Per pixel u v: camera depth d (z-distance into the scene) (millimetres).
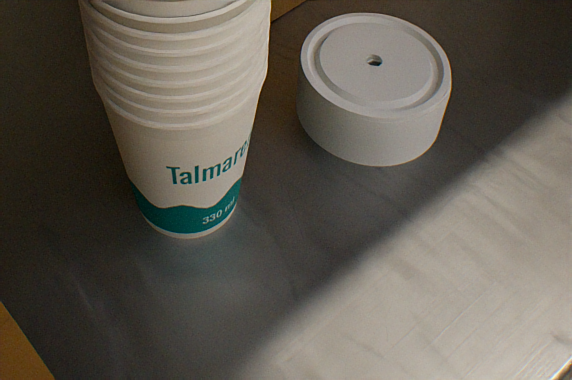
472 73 470
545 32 495
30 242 394
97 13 283
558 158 424
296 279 375
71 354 353
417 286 372
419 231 393
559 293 369
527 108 449
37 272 382
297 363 347
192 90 296
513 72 470
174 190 353
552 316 361
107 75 307
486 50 484
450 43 490
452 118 445
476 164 422
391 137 404
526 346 352
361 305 365
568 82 463
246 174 420
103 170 425
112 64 299
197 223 380
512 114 446
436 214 399
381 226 395
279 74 474
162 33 274
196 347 353
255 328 358
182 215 372
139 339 357
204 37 277
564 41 488
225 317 362
